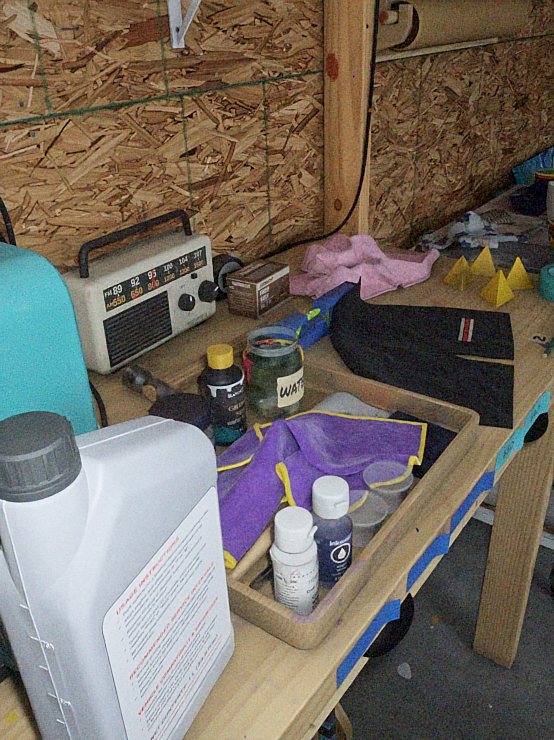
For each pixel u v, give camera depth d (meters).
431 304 1.055
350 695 1.447
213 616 0.447
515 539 1.328
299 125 1.259
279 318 0.969
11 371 0.380
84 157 0.897
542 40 2.183
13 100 0.796
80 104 0.871
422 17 1.265
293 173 1.284
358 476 0.669
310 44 1.220
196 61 1.011
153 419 0.403
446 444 0.695
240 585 0.512
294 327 0.889
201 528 0.408
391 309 1.035
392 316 1.012
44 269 0.392
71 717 0.355
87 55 0.859
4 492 0.286
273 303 1.047
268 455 0.622
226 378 0.687
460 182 1.951
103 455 0.327
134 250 0.915
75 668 0.327
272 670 0.484
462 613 1.630
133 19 0.900
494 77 1.945
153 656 0.379
